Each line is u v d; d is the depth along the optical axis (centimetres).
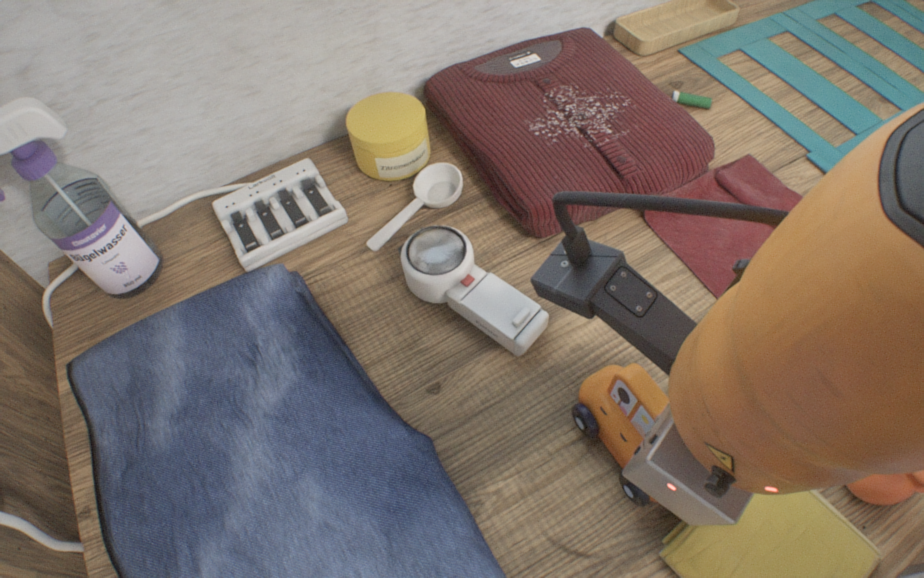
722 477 21.4
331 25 55.6
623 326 25.1
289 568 37.2
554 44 67.0
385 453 41.9
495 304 48.1
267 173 62.9
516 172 54.4
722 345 18.8
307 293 51.0
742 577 36.1
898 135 10.8
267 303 49.2
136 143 53.6
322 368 46.7
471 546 38.0
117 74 47.6
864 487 37.8
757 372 15.3
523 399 46.1
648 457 26.0
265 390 45.2
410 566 37.1
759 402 15.9
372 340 49.8
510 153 55.9
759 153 62.0
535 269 53.7
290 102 59.9
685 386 21.9
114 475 41.6
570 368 47.5
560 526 40.2
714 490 21.3
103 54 45.6
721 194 58.1
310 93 60.4
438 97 62.8
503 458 43.3
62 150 49.7
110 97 48.8
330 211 56.3
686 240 54.7
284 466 41.5
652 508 40.6
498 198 56.8
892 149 10.7
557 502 41.2
